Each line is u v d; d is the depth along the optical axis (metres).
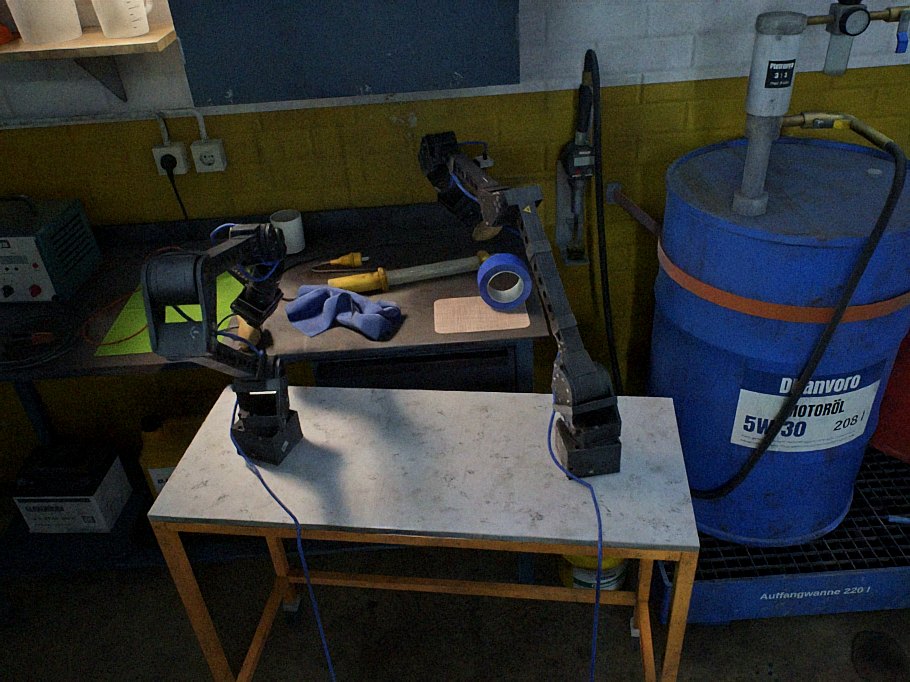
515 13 1.550
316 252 1.998
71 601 2.173
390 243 2.001
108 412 2.465
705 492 1.895
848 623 1.963
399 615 2.064
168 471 2.074
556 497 1.296
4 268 1.778
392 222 2.094
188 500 1.344
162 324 1.032
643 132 2.009
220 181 2.040
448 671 1.917
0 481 2.614
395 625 2.039
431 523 1.263
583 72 1.784
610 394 1.299
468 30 1.565
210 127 1.958
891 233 1.427
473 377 1.707
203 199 2.067
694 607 1.884
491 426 1.462
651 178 2.083
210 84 1.606
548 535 1.226
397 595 2.120
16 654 2.038
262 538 2.103
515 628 2.009
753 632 1.957
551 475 1.341
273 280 1.454
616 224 2.157
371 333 1.616
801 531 1.893
